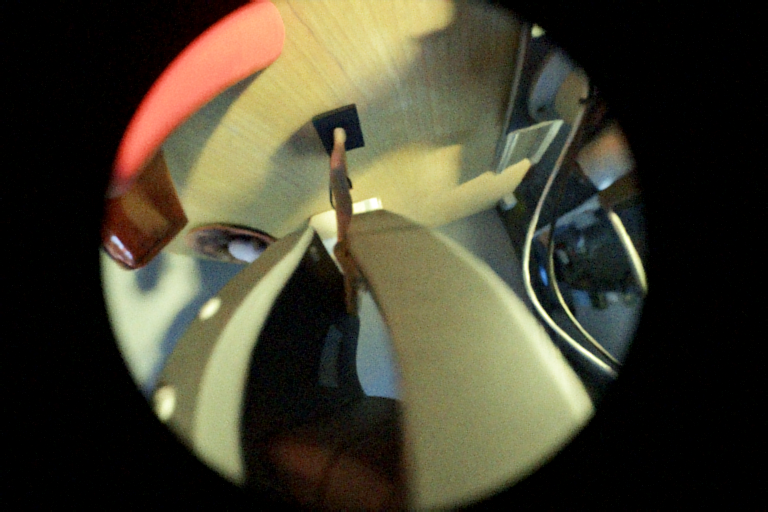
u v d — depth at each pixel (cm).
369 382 47.7
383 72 8.5
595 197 31.9
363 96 10.6
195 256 32.1
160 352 15.1
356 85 9.4
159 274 21.1
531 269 28.6
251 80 6.3
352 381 5.5
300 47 5.4
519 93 7.5
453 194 30.7
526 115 9.6
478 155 19.4
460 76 8.5
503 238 37.1
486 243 39.7
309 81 8.2
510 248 35.5
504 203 33.3
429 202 33.0
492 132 14.8
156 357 13.6
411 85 9.8
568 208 52.1
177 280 25.9
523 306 30.2
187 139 7.6
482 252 39.9
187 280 28.9
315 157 16.7
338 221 8.4
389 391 43.0
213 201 17.0
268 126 10.9
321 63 7.0
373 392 45.7
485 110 11.8
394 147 17.5
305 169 18.2
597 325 60.9
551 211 68.0
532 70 5.0
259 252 34.0
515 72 6.6
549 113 7.4
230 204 19.3
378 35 5.5
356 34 5.3
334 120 11.5
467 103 11.3
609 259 51.4
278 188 20.0
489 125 13.8
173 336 20.0
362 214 5.2
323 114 11.2
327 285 5.4
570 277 103.8
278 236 34.9
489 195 32.5
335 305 5.7
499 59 6.1
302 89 8.7
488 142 16.7
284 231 33.3
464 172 23.6
